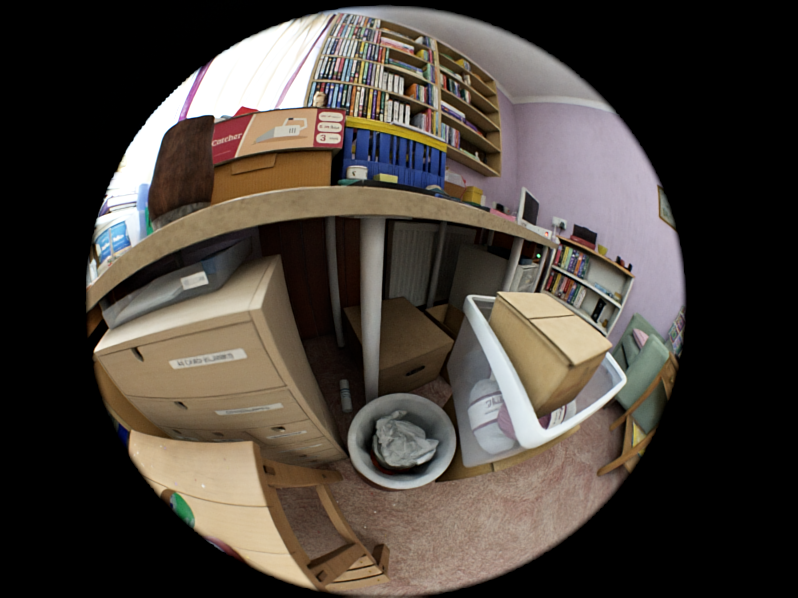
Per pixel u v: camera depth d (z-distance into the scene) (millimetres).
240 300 115
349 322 719
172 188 60
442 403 646
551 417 113
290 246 682
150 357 52
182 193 80
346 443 479
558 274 953
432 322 739
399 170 390
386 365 524
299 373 210
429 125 512
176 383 80
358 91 320
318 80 225
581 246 667
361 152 326
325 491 201
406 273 945
